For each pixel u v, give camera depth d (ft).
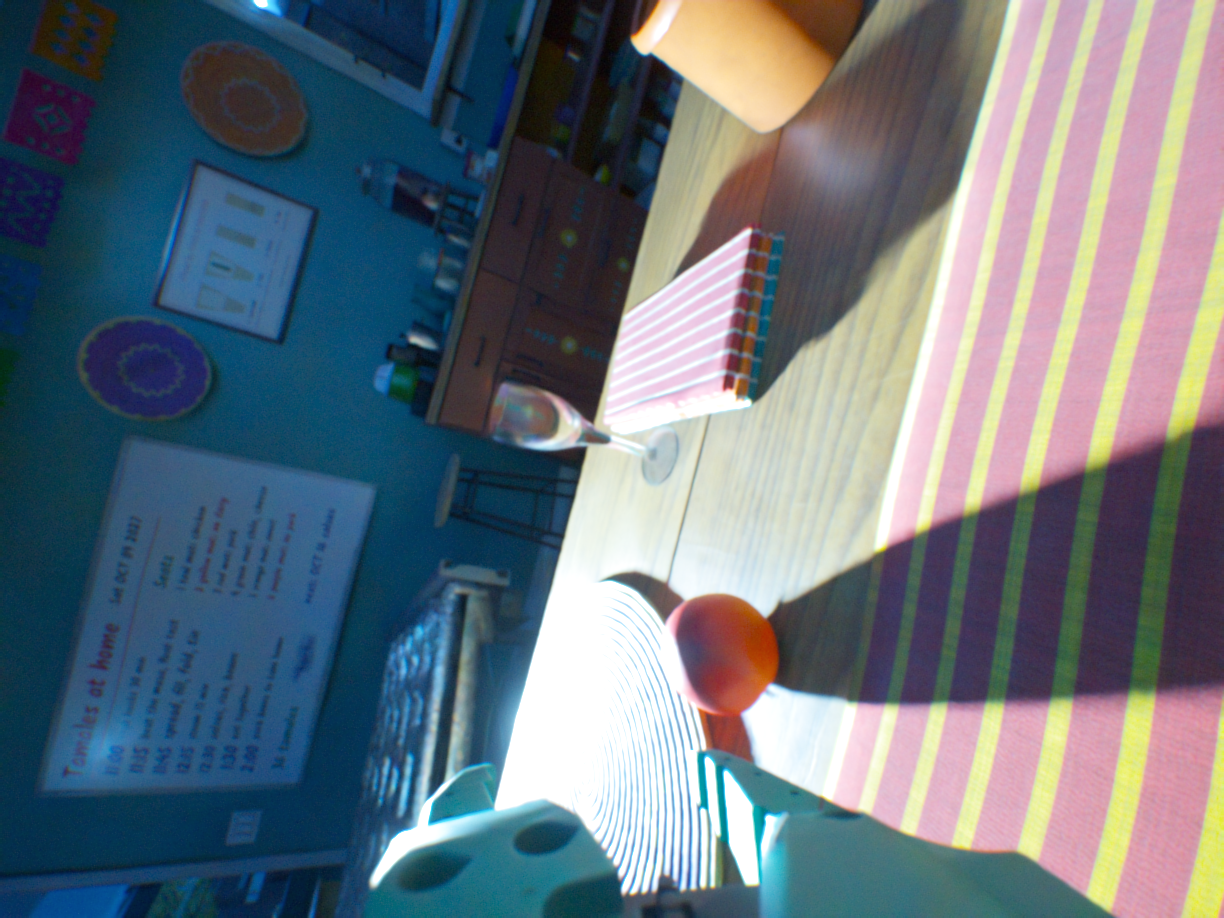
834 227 0.821
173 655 6.188
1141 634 0.378
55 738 5.741
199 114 5.720
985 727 0.457
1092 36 0.511
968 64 0.654
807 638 0.674
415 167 6.909
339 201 6.544
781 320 0.891
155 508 5.968
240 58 5.855
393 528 7.262
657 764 0.884
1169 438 0.390
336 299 6.646
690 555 0.974
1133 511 0.400
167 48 5.610
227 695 6.492
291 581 6.701
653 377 1.170
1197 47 0.427
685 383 1.018
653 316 1.254
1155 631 0.372
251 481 6.385
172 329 5.815
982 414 0.528
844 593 0.639
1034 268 0.514
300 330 6.497
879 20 0.838
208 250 5.976
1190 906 0.323
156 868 6.303
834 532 0.676
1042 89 0.548
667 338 1.153
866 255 0.742
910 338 0.640
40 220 4.923
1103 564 0.409
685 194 1.428
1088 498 0.429
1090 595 0.412
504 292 6.125
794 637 0.695
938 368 0.587
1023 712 0.434
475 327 6.012
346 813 7.352
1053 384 0.474
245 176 6.067
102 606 5.828
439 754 3.372
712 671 0.640
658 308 1.238
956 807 0.462
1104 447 0.427
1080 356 0.459
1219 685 0.337
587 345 6.722
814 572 0.691
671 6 0.830
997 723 0.450
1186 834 0.333
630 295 1.645
